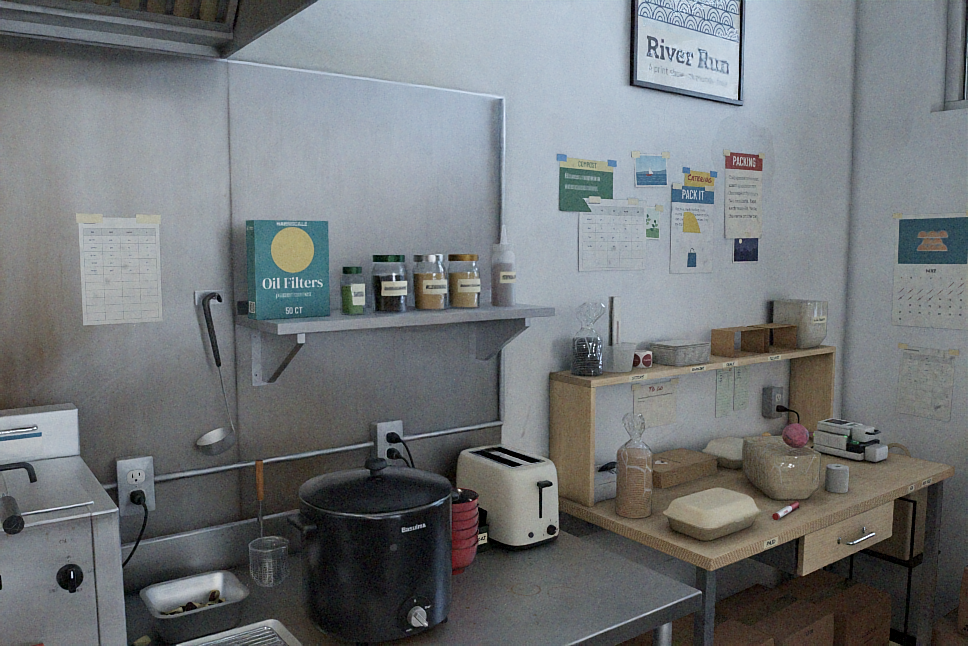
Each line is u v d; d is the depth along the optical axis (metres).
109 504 1.113
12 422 1.304
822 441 2.654
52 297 1.476
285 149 1.723
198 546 1.665
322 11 1.753
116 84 1.511
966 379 2.780
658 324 2.488
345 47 1.793
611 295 2.356
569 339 2.270
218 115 1.632
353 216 1.833
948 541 2.859
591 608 1.529
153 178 1.566
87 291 1.511
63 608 1.066
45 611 1.052
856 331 3.111
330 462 1.848
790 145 2.832
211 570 1.685
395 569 1.363
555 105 2.170
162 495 1.626
